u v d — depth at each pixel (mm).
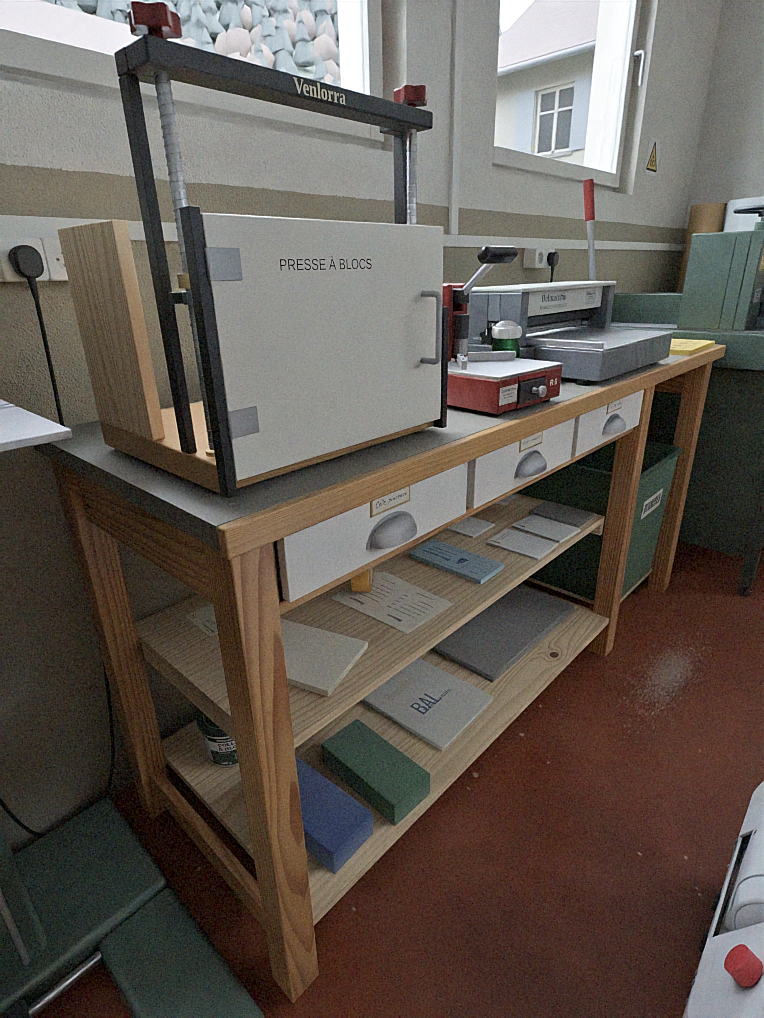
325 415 710
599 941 1019
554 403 1078
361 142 1483
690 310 1861
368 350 736
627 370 1300
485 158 1719
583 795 1298
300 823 834
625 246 2538
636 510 1694
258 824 806
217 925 1058
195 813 1139
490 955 1002
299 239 619
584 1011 924
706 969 749
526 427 982
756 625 1890
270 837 793
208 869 1158
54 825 1233
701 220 2737
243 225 568
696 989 735
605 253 2442
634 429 1486
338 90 645
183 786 1347
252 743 733
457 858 1167
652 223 2716
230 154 1149
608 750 1417
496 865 1151
